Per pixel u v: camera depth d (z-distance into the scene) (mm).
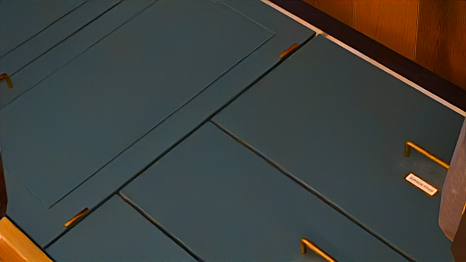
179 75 1802
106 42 1889
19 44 1909
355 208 1543
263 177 1607
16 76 1847
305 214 1545
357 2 1884
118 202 1602
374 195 1557
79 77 1827
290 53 1817
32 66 1862
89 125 1735
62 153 1693
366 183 1576
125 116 1741
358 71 1760
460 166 68
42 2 1999
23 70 1857
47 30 1934
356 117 1681
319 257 1484
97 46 1884
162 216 1572
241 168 1626
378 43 1908
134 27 1912
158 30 1899
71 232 1568
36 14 1973
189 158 1654
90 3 1980
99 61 1853
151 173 1639
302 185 1598
